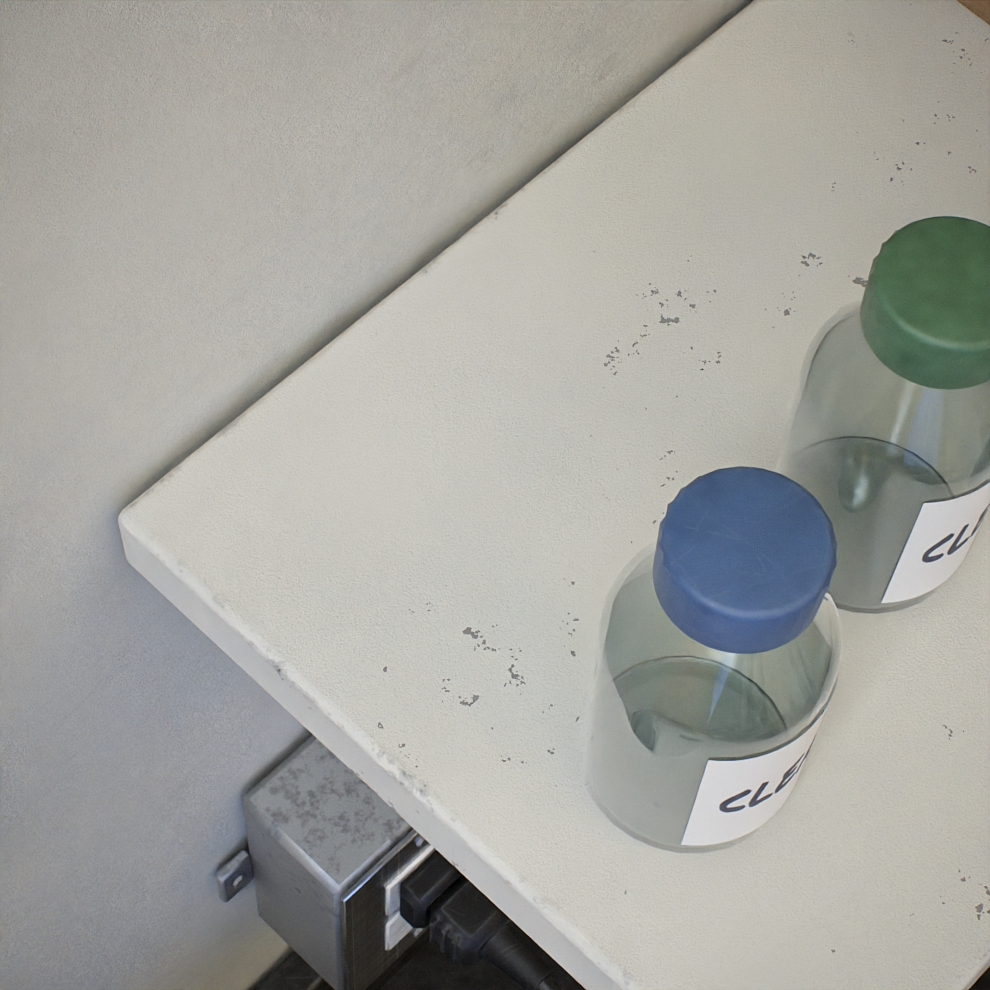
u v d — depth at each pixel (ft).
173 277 1.677
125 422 1.769
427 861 2.587
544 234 1.971
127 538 1.838
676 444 1.876
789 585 1.422
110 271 1.605
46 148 1.449
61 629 1.927
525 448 1.868
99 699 2.084
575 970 1.716
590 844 1.707
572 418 1.884
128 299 1.649
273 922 2.805
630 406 1.892
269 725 2.473
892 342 1.539
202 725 2.323
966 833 1.725
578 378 1.903
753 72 2.066
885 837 1.720
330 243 1.829
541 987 2.554
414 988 3.393
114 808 2.292
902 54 2.084
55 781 2.133
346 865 2.489
